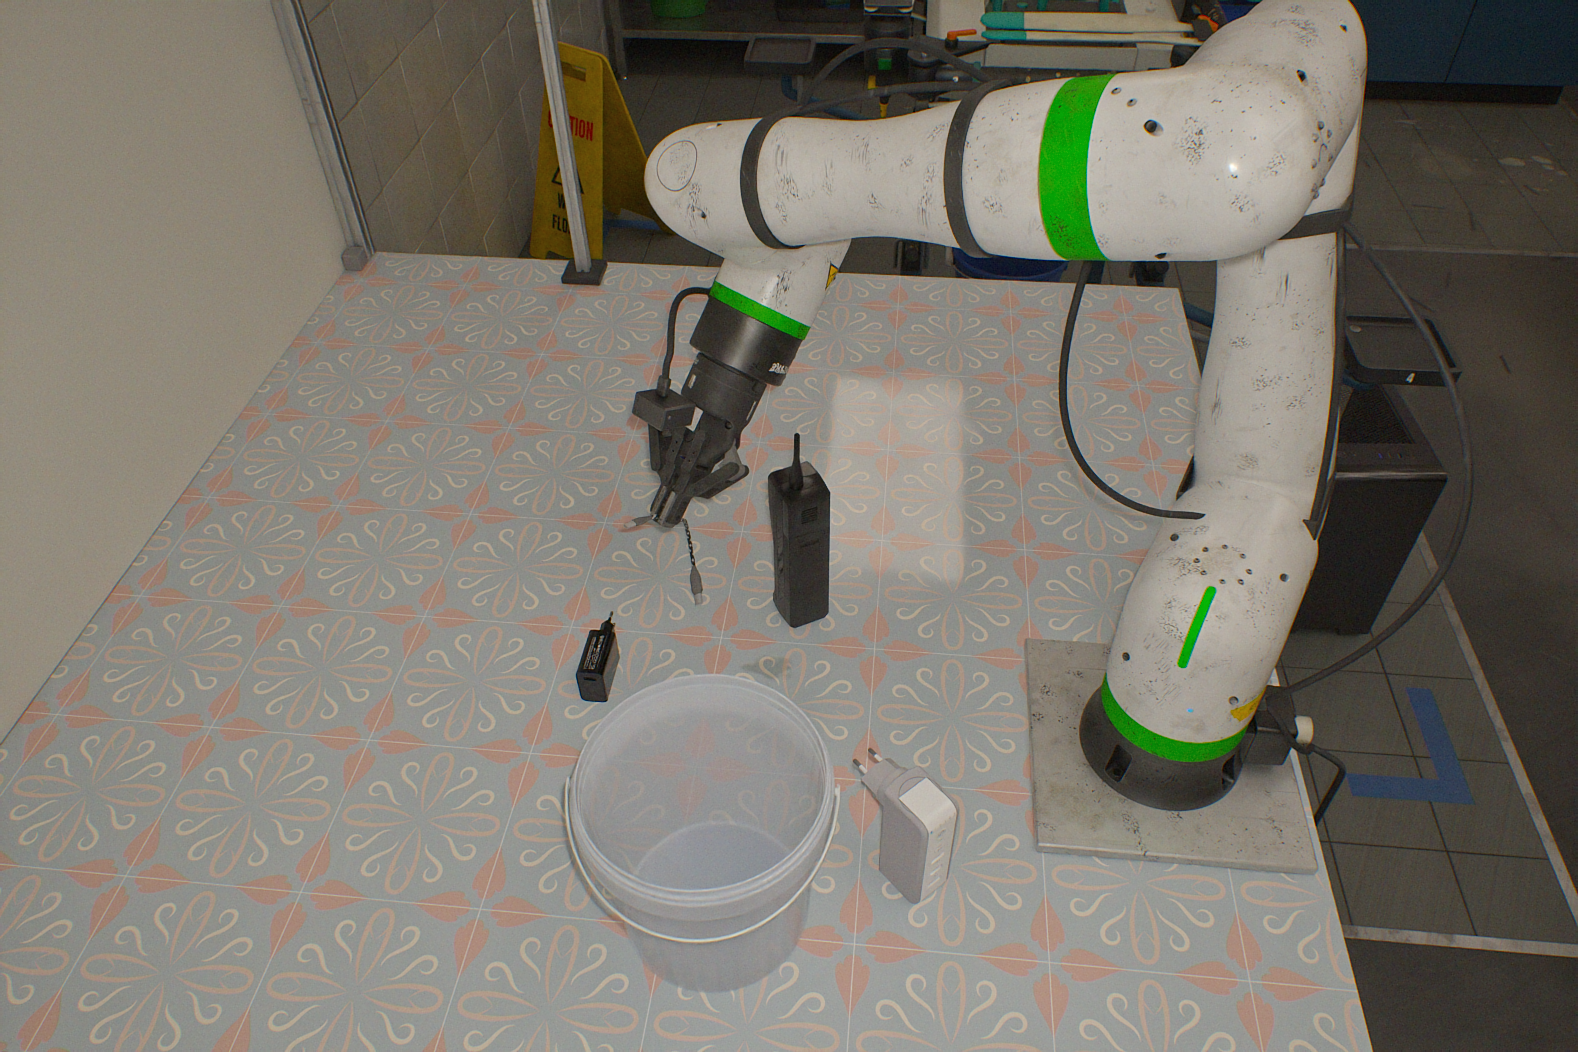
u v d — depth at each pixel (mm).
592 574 1320
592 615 1275
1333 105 735
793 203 898
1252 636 927
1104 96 744
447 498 1417
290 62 1608
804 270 1062
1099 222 757
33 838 1079
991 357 1619
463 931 1007
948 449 1474
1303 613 2344
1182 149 706
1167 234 740
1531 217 3646
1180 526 1012
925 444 1482
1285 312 938
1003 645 1237
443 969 983
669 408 1052
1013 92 792
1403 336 1990
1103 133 735
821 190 881
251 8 1509
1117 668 1031
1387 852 2037
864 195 863
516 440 1497
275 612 1283
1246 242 726
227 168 1479
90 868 1056
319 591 1306
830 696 1190
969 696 1188
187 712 1184
